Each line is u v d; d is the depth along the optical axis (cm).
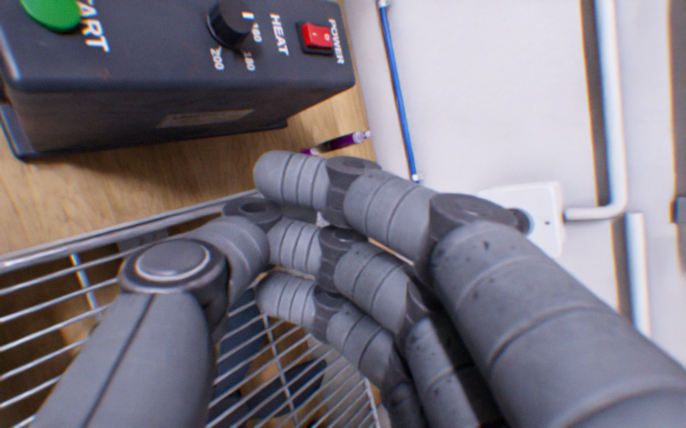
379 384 14.0
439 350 9.8
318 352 39.3
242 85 19.8
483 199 11.2
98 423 6.2
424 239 10.5
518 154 37.9
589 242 35.3
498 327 6.5
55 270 25.5
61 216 25.9
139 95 16.7
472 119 40.6
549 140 35.3
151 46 16.2
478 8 36.5
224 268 11.6
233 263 12.7
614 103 29.5
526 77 35.1
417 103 45.4
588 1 29.9
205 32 18.1
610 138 30.4
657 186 30.1
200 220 33.4
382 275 12.9
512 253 7.7
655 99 28.6
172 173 31.7
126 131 23.6
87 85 14.5
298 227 15.5
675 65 27.2
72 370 7.4
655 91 28.5
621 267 33.9
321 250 14.7
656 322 33.1
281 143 40.6
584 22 30.5
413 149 48.1
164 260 10.6
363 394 33.3
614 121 29.8
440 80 42.1
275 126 38.3
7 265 16.0
